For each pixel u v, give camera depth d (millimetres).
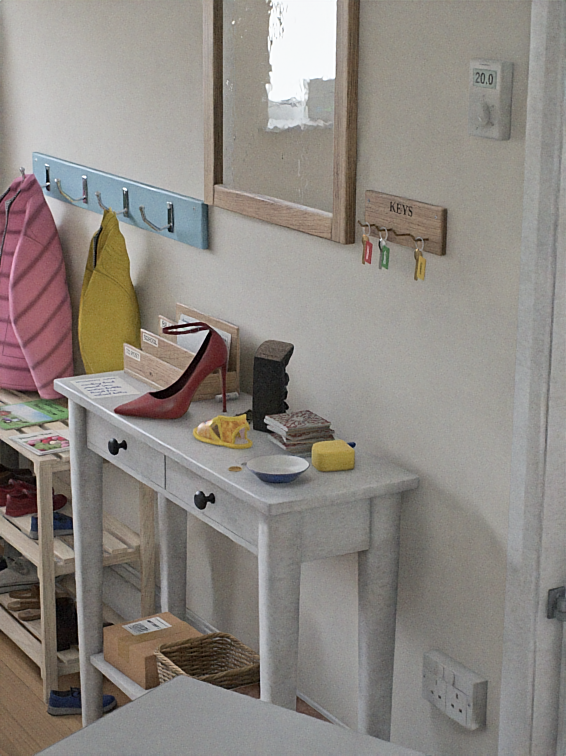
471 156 2649
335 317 3067
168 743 1739
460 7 2626
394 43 2795
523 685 2683
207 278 3492
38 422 3907
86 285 3757
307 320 3156
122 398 3315
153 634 3493
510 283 2603
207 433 3028
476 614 2794
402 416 2914
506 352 2634
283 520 2755
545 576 2633
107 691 3856
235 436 3043
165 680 3329
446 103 2689
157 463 3149
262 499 2728
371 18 2845
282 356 3048
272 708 1820
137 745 1734
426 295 2805
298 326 3189
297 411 3232
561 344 2540
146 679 3399
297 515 2768
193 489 3028
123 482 4003
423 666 2897
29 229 4029
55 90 4066
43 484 3657
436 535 2869
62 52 4001
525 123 2522
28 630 4190
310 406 3187
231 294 3408
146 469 3195
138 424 3140
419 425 2872
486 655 2784
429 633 2926
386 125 2846
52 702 3730
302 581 3299
